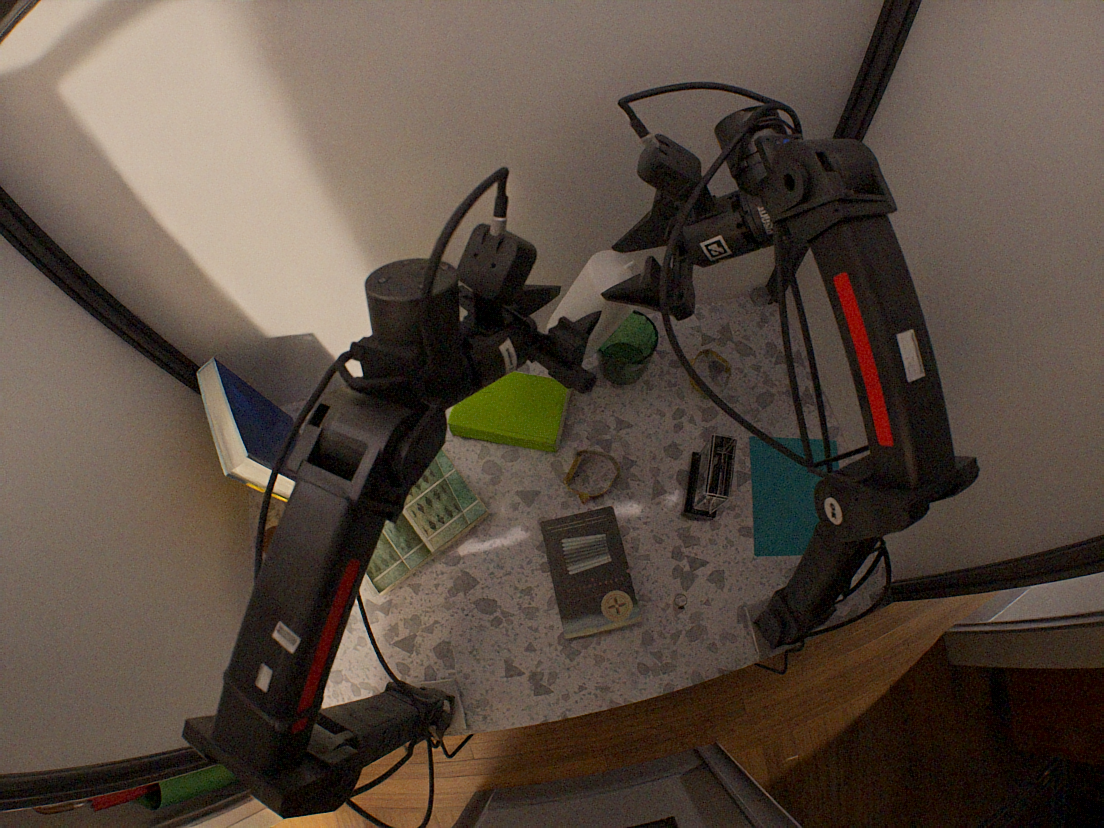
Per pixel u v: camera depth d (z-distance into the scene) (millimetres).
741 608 617
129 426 435
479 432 710
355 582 247
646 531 671
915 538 553
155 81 220
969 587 411
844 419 706
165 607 419
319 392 281
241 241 431
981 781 906
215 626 508
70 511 301
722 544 657
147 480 453
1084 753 504
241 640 198
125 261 366
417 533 641
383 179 434
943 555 491
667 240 398
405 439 260
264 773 165
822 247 273
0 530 192
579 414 750
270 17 229
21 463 239
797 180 257
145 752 274
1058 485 294
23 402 251
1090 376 242
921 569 541
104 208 293
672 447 722
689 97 423
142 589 388
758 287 816
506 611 628
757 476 696
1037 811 744
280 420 686
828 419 732
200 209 367
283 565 219
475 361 329
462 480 673
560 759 1136
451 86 358
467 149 433
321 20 252
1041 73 185
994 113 260
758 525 665
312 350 662
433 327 270
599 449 725
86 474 340
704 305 831
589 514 663
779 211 290
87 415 356
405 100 357
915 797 945
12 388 235
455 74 347
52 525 269
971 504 433
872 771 1024
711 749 1089
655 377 773
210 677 452
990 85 248
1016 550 356
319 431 248
